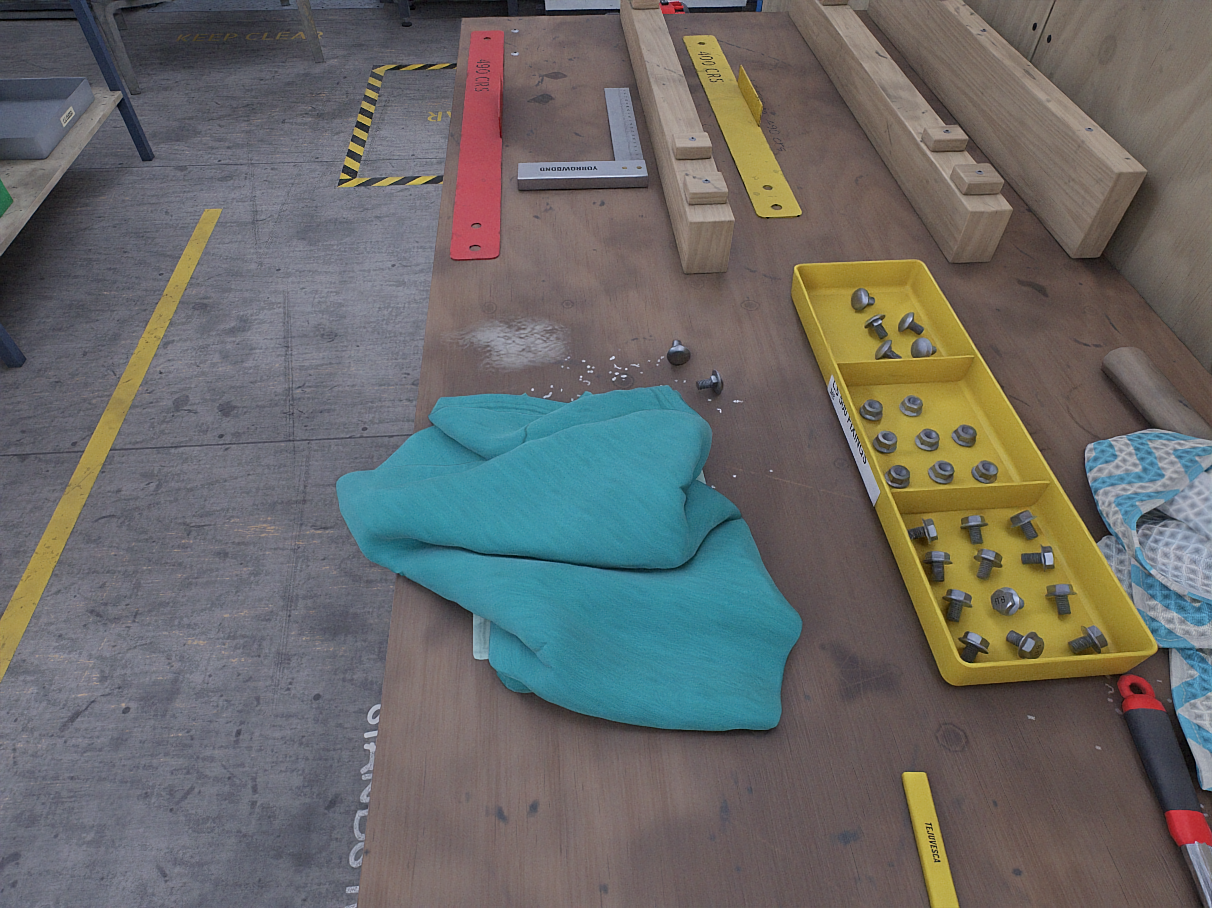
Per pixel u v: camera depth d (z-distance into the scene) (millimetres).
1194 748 427
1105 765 432
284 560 1436
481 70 1044
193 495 1537
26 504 1518
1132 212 756
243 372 1778
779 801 418
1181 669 467
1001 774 428
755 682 453
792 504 554
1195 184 681
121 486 1551
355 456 1609
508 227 791
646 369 648
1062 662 442
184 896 1067
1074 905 386
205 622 1349
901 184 845
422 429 600
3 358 1760
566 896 386
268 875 1085
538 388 632
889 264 703
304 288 1993
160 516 1502
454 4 3363
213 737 1214
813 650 477
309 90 2777
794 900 386
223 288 1990
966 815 414
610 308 703
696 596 463
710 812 413
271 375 1772
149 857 1099
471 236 776
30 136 2069
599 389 632
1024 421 611
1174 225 706
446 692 457
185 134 2547
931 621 470
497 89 1004
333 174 2381
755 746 437
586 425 525
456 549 497
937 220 771
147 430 1654
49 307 1932
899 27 1094
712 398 626
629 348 666
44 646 1316
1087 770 430
